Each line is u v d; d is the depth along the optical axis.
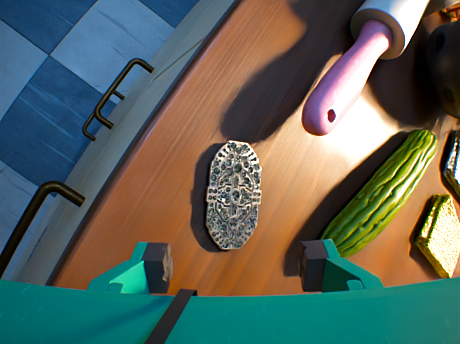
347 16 0.277
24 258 0.580
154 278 0.142
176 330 0.090
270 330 0.089
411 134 0.297
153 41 0.961
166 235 0.202
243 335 0.088
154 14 0.960
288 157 0.243
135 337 0.088
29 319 0.091
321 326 0.089
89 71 0.878
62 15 0.836
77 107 0.866
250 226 0.223
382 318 0.089
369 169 0.285
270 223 0.236
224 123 0.220
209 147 0.215
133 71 0.936
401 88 0.312
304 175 0.250
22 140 0.799
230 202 0.218
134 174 0.194
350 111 0.274
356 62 0.228
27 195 0.805
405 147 0.280
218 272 0.218
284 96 0.242
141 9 0.941
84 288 0.179
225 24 0.221
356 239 0.235
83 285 0.179
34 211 0.255
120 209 0.190
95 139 0.694
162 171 0.201
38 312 0.094
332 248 0.142
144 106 0.312
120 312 0.097
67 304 0.099
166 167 0.203
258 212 0.232
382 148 0.294
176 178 0.205
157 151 0.200
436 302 0.091
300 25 0.251
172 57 0.394
